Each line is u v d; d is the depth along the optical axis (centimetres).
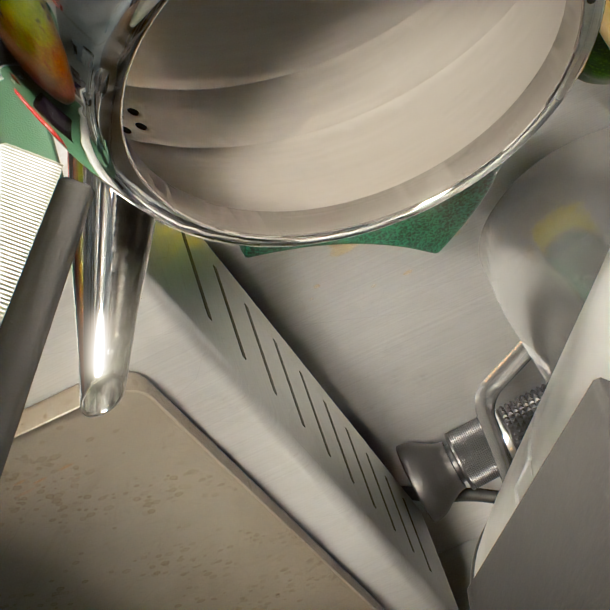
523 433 67.5
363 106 33.6
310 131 33.4
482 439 67.7
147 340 41.0
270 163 32.5
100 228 31.0
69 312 38.8
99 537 49.4
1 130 39.5
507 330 64.4
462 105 31.7
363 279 57.7
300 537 52.3
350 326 60.2
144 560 51.8
